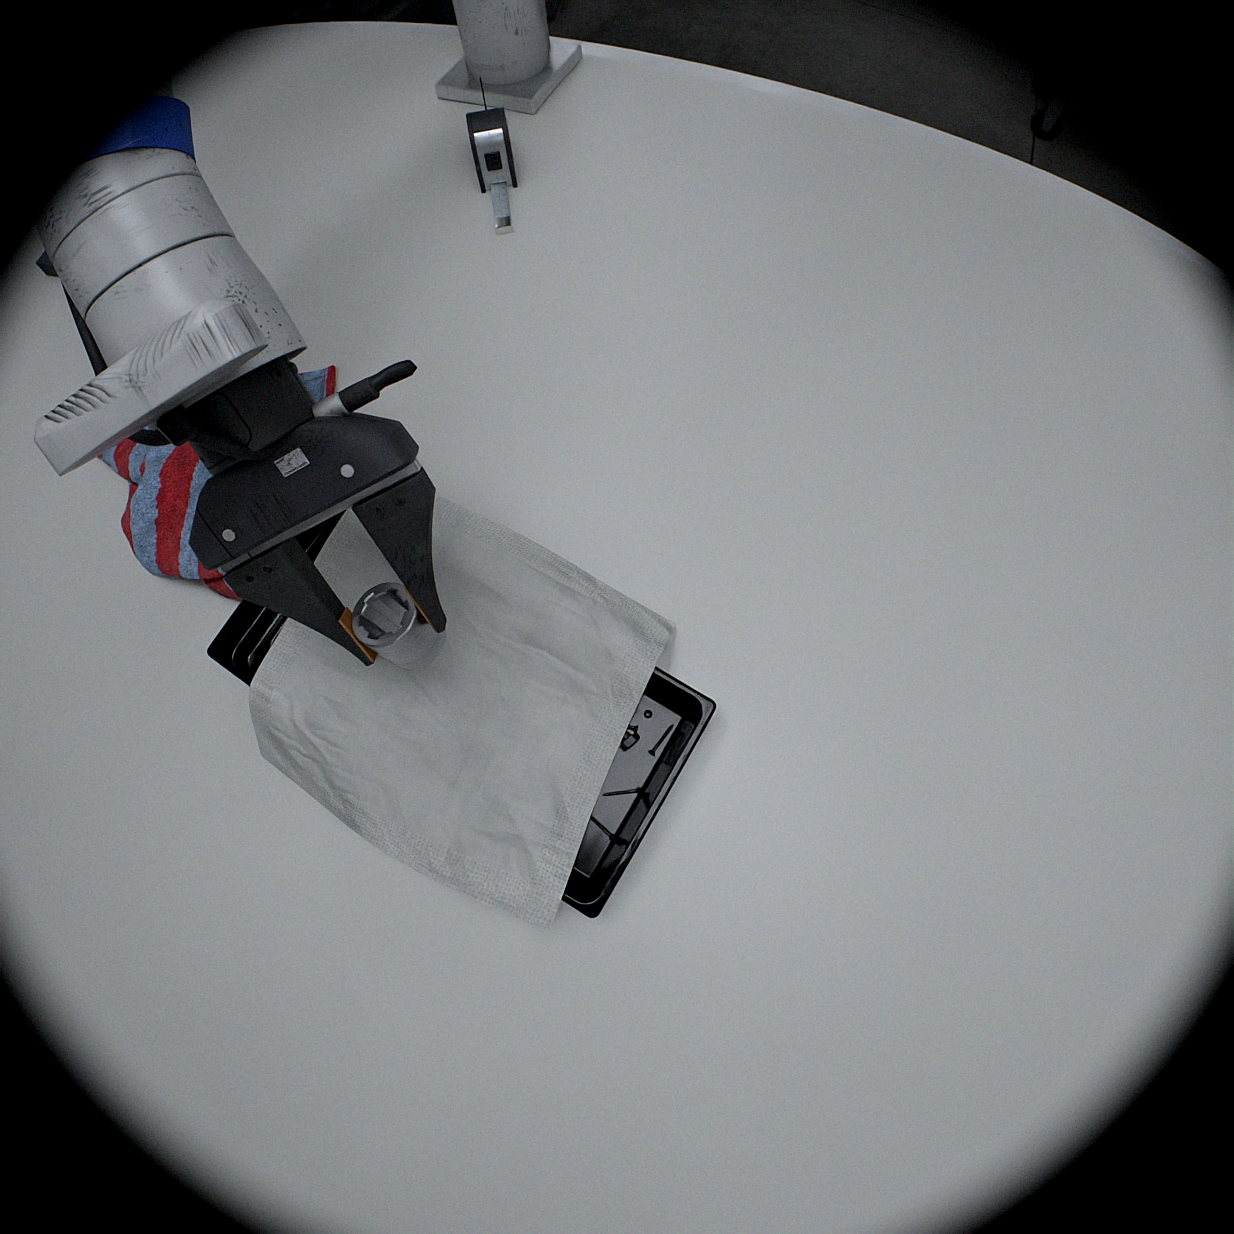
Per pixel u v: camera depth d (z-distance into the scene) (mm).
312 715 379
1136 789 392
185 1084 361
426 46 656
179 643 450
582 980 376
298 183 590
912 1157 335
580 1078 360
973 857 386
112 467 499
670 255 535
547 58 600
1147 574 435
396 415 498
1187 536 442
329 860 402
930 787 400
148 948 388
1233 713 401
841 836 394
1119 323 502
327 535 418
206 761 424
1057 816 390
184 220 199
